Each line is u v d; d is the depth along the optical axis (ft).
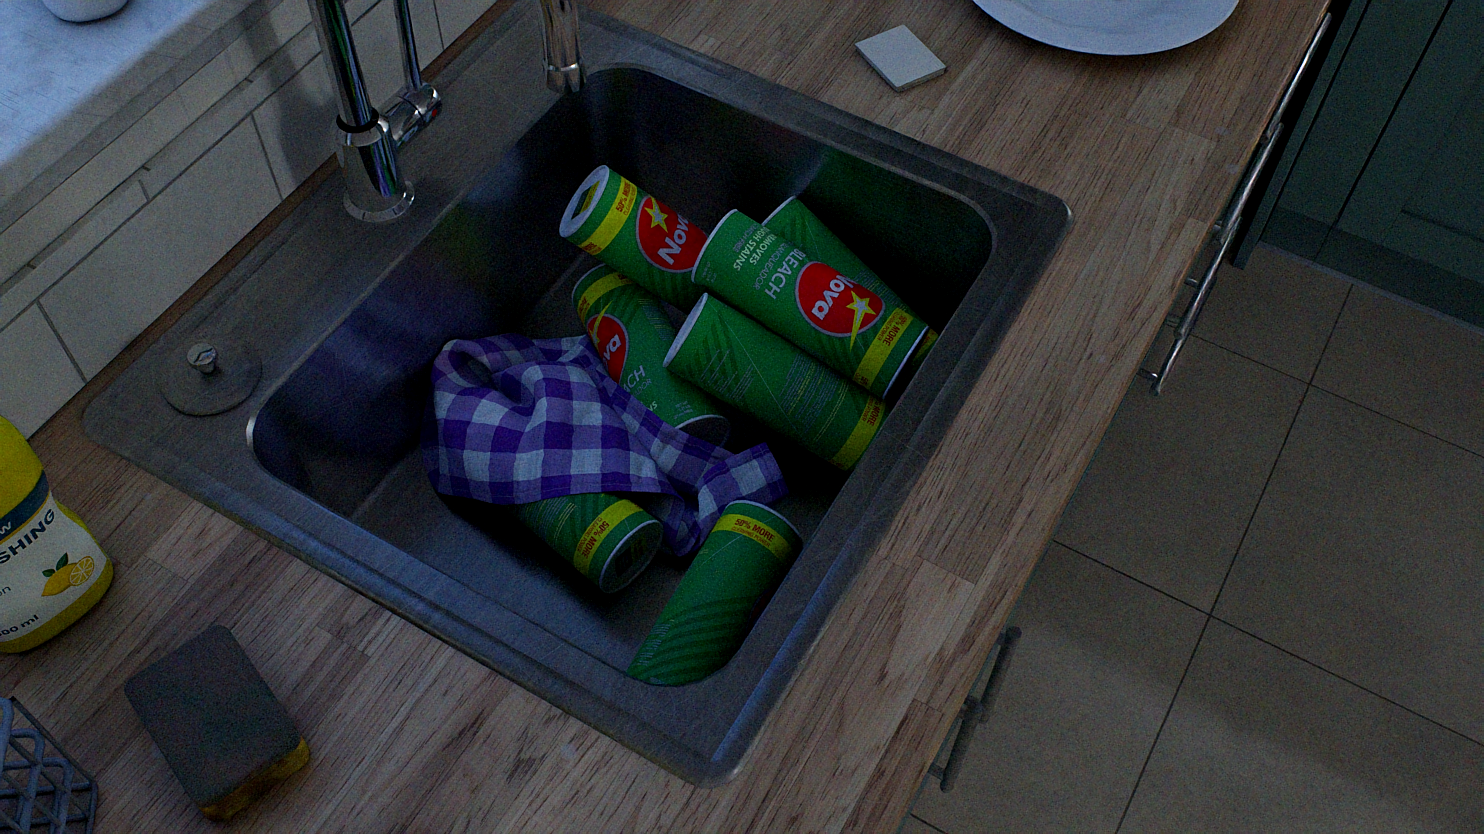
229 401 3.109
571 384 3.607
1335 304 7.259
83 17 2.862
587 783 2.640
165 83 3.023
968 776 5.761
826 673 2.777
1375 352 7.079
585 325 3.850
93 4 2.848
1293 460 6.691
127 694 2.620
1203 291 5.078
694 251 3.715
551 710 2.724
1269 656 6.094
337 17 3.004
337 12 2.996
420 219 3.457
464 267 3.641
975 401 3.169
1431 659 6.096
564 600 3.487
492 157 3.586
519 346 3.854
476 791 2.628
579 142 3.908
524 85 3.743
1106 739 5.863
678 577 3.529
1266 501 6.555
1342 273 7.331
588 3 3.955
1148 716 5.925
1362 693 5.999
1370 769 5.803
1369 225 6.780
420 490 3.668
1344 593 6.278
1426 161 6.377
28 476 2.514
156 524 2.953
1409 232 6.693
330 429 3.398
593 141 3.953
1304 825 5.662
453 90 3.728
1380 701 5.979
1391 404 6.891
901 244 3.748
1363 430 6.798
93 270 3.028
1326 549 6.409
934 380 3.192
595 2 3.958
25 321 2.920
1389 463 6.688
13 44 2.846
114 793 2.617
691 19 3.921
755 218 3.974
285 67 3.292
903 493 3.011
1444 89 6.085
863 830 2.596
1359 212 6.756
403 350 3.542
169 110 3.066
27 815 2.321
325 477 3.455
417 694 2.739
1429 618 6.212
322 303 3.298
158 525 2.952
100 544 2.924
